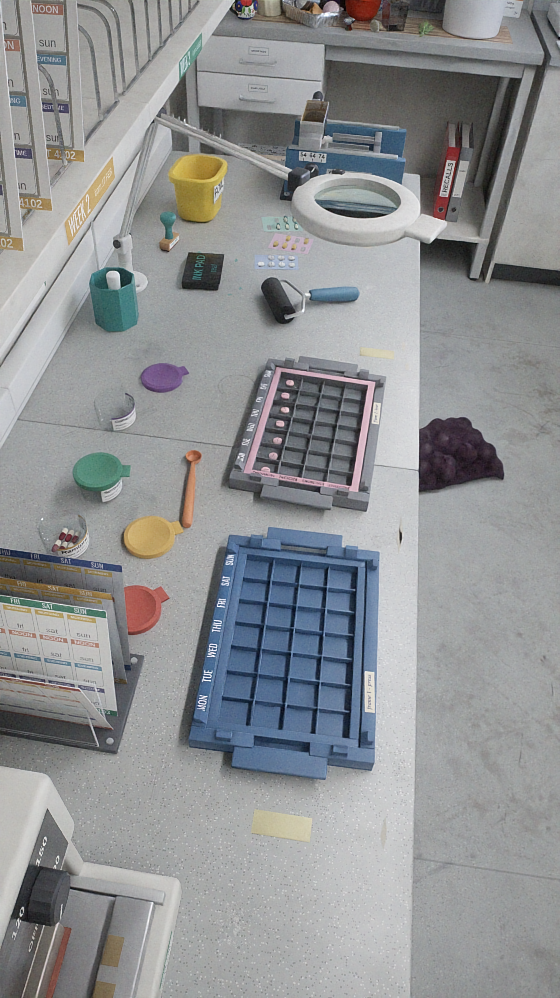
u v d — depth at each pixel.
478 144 3.252
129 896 0.621
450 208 3.042
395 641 0.873
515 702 1.820
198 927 0.661
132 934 0.593
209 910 0.671
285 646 0.858
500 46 2.469
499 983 1.409
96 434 1.094
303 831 0.721
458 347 2.815
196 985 0.630
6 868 0.439
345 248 1.490
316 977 0.637
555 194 2.788
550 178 2.745
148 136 1.113
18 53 0.498
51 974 0.532
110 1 0.988
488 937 1.464
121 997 0.563
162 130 1.714
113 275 1.201
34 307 1.219
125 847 0.706
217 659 0.824
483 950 1.447
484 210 3.170
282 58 2.574
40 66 0.562
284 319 1.293
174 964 0.640
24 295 0.512
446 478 2.261
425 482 2.269
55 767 0.756
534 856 1.573
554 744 1.748
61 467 1.046
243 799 0.741
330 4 2.505
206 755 0.771
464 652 1.912
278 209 1.594
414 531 0.989
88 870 0.645
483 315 2.970
